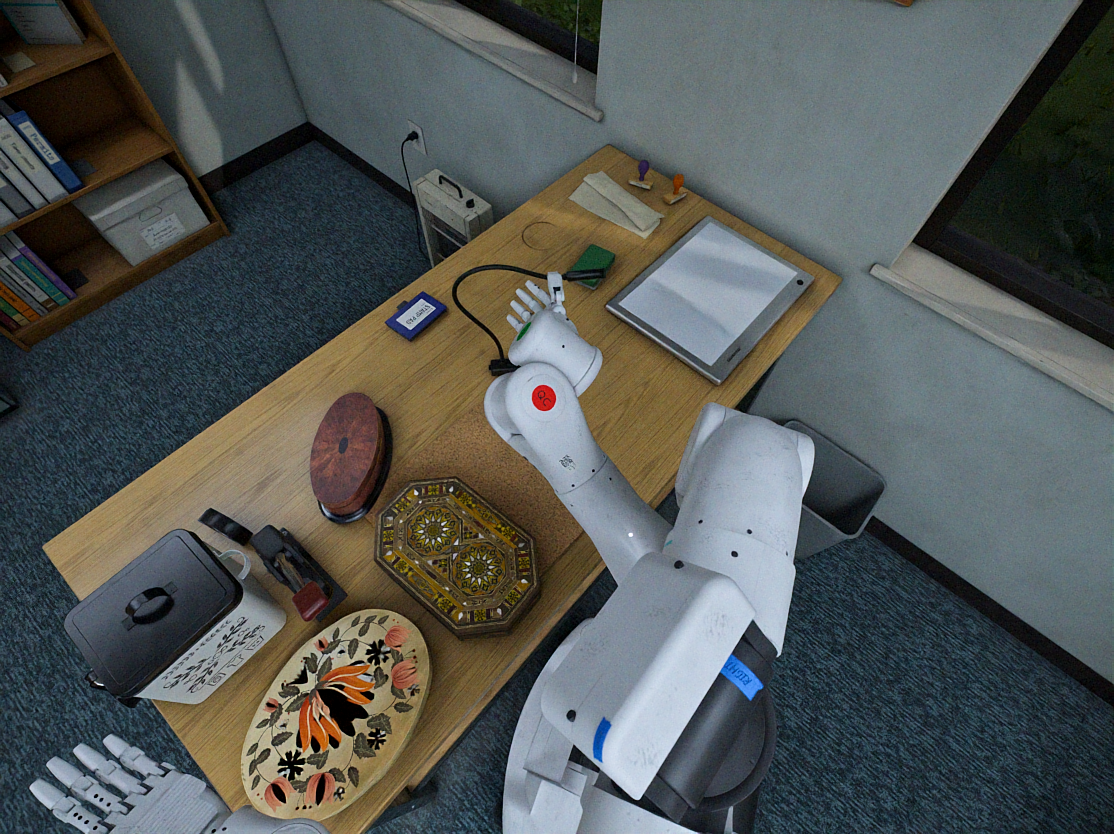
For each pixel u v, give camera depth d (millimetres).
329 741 834
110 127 2287
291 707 854
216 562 833
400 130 2396
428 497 1004
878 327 1473
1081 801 1661
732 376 1261
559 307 786
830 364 1662
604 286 1377
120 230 2292
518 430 642
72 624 781
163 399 2205
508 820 1277
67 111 2162
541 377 643
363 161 2801
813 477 1951
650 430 1185
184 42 2331
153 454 2089
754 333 1297
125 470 2054
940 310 1306
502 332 1297
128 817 546
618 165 1604
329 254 2612
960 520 1717
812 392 1784
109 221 2237
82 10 1870
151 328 2369
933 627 1892
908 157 1165
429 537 969
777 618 404
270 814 788
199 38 2362
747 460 458
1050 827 1626
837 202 1329
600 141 1695
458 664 950
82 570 1001
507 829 1270
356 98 2465
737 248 1428
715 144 1444
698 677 319
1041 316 1294
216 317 2410
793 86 1226
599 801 357
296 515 1066
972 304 1304
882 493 1730
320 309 2453
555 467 667
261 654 946
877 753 1703
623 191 1534
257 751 824
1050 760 1710
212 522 967
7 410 2137
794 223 1440
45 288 2215
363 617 922
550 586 1020
